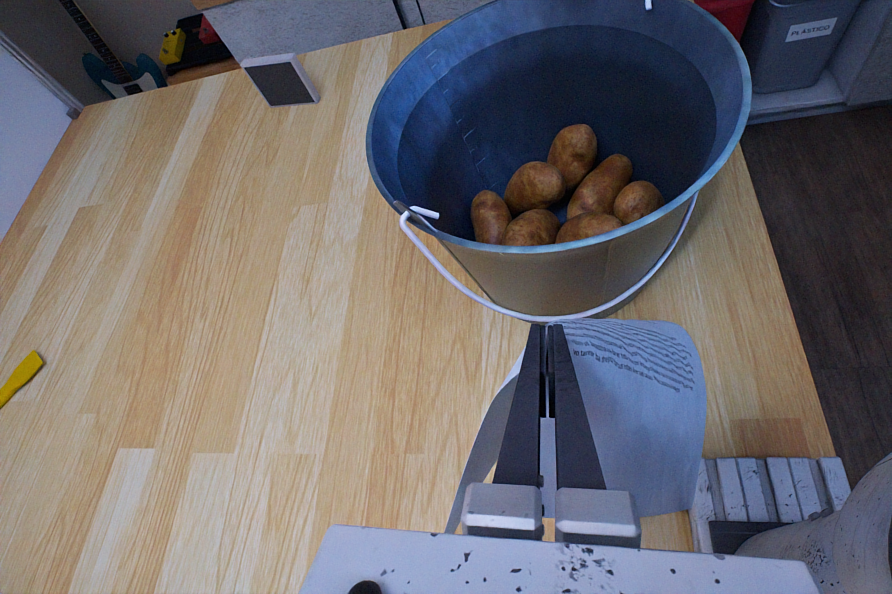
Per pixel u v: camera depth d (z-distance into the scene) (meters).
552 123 0.623
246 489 0.592
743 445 0.476
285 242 0.770
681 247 0.591
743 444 0.476
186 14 1.926
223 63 1.726
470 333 0.612
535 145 0.649
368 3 1.244
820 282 1.287
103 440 0.684
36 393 0.761
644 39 0.493
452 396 0.579
